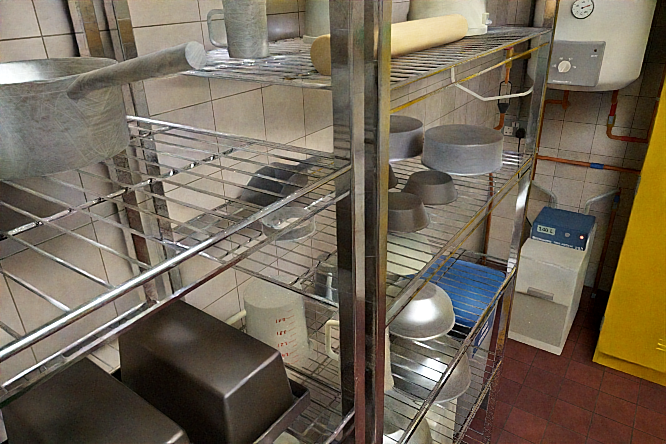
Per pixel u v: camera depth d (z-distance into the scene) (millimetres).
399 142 1283
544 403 2192
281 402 656
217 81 1006
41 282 795
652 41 2170
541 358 2452
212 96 1004
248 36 798
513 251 1430
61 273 820
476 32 1062
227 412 579
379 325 691
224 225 1117
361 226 580
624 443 1993
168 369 630
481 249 3046
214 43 836
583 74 1930
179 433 527
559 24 1952
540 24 2041
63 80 502
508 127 2627
